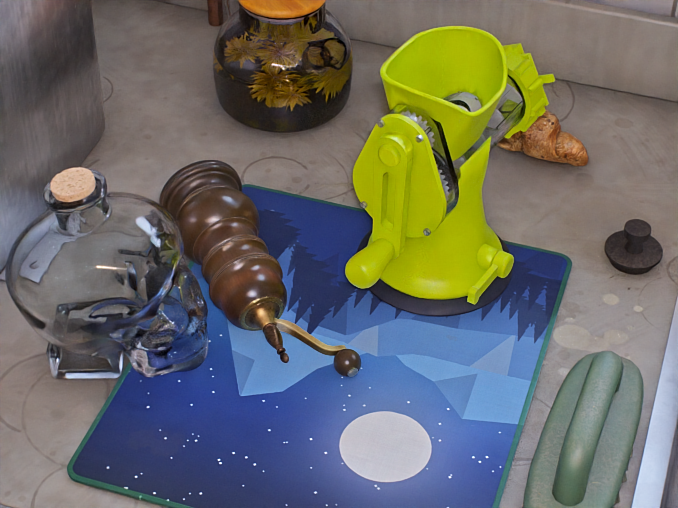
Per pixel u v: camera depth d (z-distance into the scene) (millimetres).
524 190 1263
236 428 1046
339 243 1200
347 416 1056
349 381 1083
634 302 1159
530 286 1165
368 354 1104
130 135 1312
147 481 1007
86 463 1018
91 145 1285
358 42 1433
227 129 1321
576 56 1366
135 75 1383
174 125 1324
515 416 1059
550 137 1272
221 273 1095
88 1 1214
